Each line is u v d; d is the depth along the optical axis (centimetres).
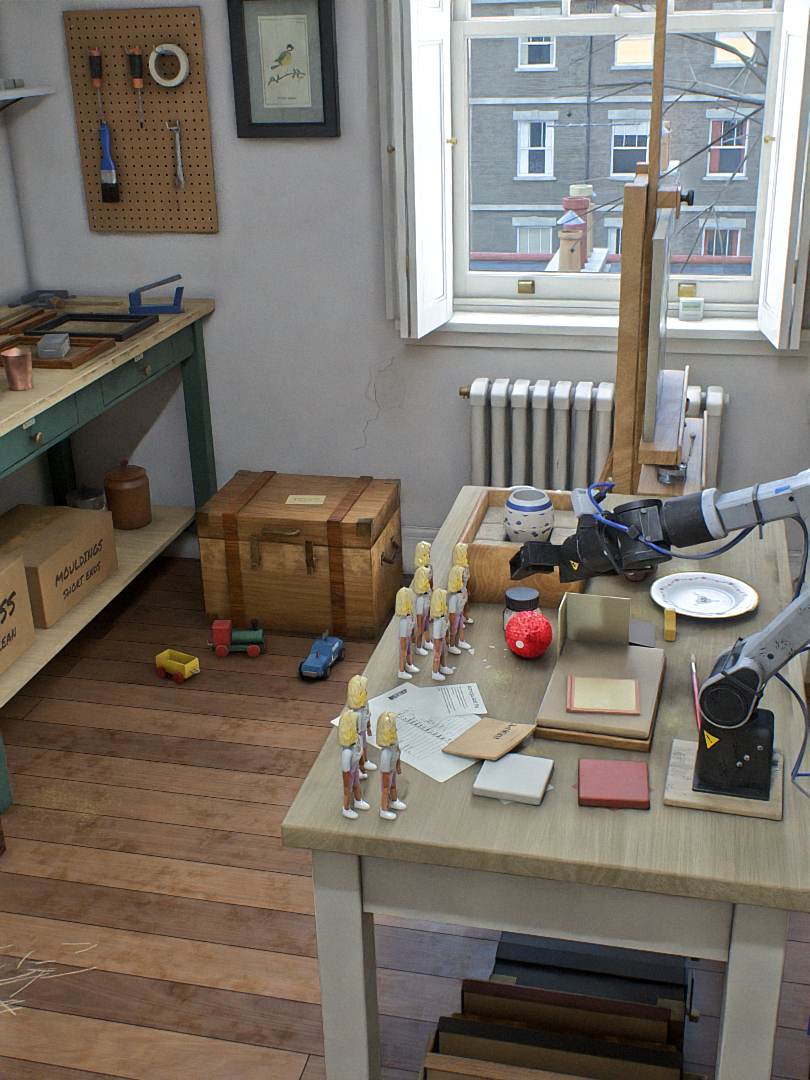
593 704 162.4
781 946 139.2
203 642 357.3
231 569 358.0
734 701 141.2
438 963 233.5
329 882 150.9
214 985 229.8
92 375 302.8
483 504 213.5
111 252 380.5
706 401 338.4
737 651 147.3
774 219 324.9
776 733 160.6
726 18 327.3
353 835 143.5
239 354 383.6
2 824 278.2
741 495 136.1
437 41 326.1
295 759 299.3
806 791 145.9
